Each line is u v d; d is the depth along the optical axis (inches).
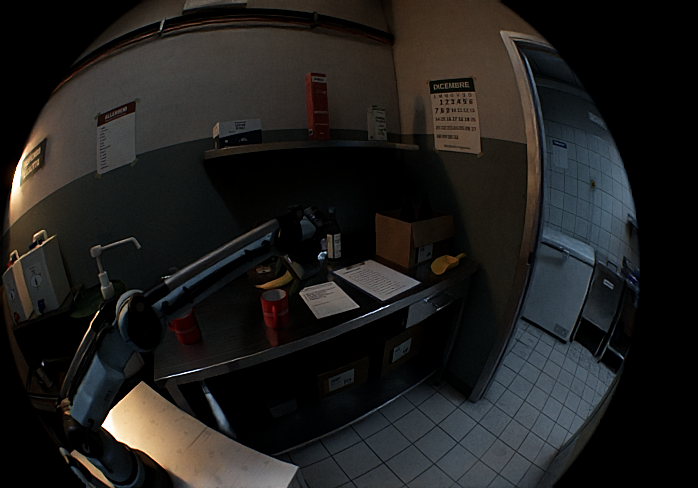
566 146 52.84
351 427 50.24
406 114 50.88
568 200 61.95
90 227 30.27
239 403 47.90
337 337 56.33
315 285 39.90
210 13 23.06
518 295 37.38
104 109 23.68
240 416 44.61
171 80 28.74
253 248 14.56
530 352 59.22
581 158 46.98
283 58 36.35
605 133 22.65
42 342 25.50
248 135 33.12
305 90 41.14
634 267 23.18
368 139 47.14
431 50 35.68
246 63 33.86
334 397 49.61
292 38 34.88
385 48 43.87
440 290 39.55
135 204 34.20
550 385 43.49
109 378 8.28
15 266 14.16
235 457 14.94
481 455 34.53
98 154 26.68
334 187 51.51
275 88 38.52
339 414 45.30
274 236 15.47
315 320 31.74
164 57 25.47
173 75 28.45
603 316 38.22
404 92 48.45
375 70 45.42
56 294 22.32
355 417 44.26
